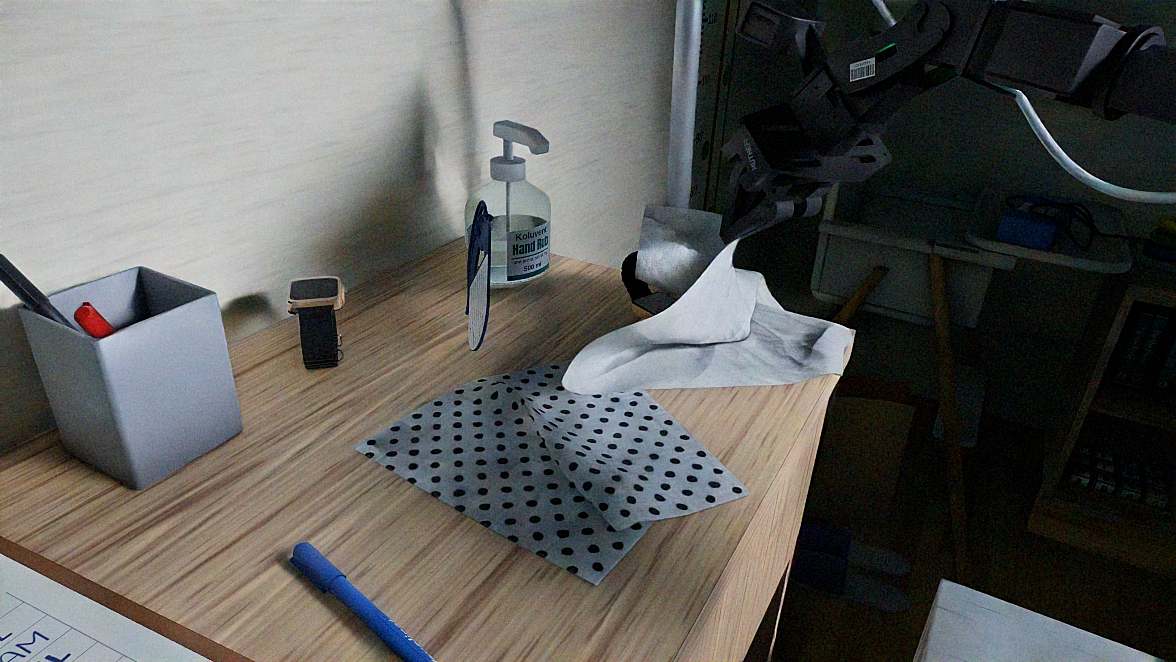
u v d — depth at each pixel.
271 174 0.595
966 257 1.421
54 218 0.465
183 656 0.342
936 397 2.104
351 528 0.424
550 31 0.880
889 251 1.523
